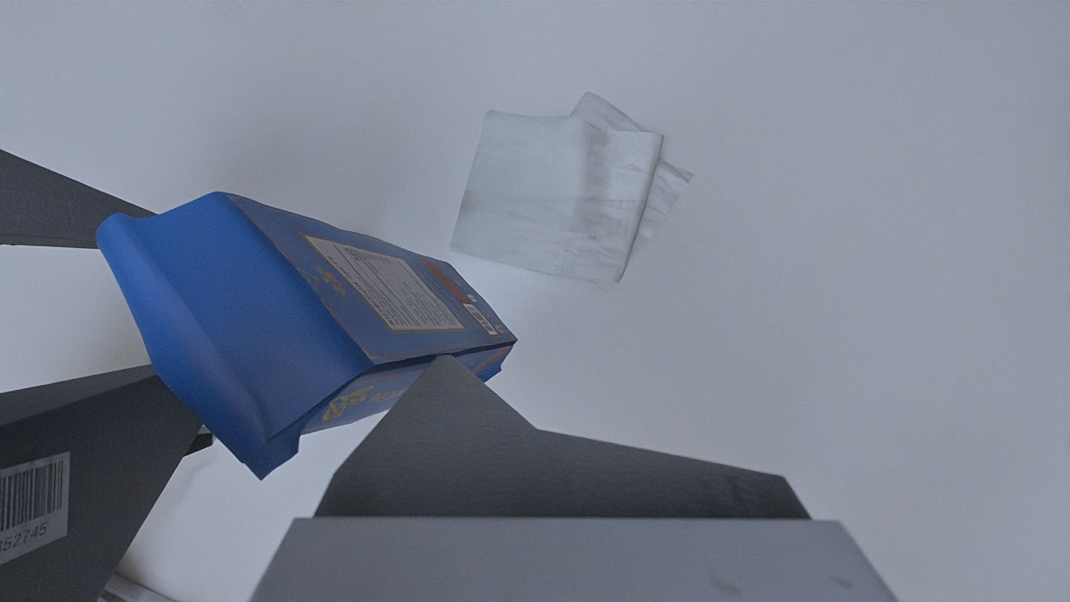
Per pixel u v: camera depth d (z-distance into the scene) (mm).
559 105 378
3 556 59
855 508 372
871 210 377
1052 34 381
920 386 374
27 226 92
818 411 374
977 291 376
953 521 372
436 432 58
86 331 372
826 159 378
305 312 75
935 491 373
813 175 378
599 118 364
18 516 60
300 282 76
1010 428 374
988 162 378
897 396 374
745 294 375
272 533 370
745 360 374
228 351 72
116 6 378
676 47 379
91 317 373
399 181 376
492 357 159
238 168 376
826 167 378
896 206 377
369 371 78
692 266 376
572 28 379
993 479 373
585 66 378
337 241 102
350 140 376
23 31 377
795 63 379
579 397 373
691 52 379
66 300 373
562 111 378
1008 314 376
